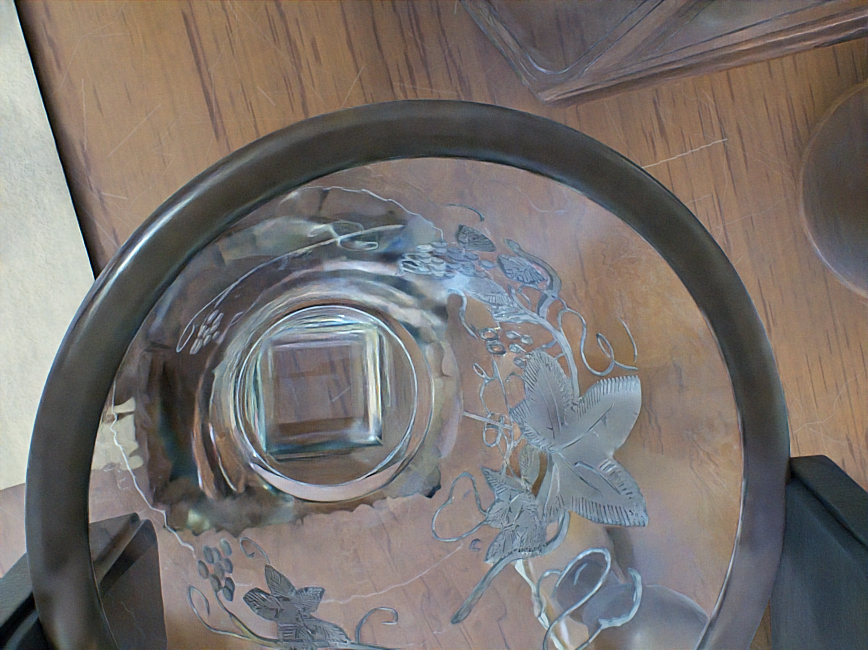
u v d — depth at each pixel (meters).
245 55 0.254
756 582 0.137
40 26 0.243
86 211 0.248
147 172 0.251
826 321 0.296
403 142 0.122
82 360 0.115
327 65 0.259
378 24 0.261
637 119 0.279
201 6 0.251
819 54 0.290
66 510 0.116
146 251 0.116
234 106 0.254
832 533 0.121
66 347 0.115
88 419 0.116
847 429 0.300
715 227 0.286
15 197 0.240
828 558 0.122
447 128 0.123
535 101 0.272
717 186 0.286
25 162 0.240
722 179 0.286
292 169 0.119
